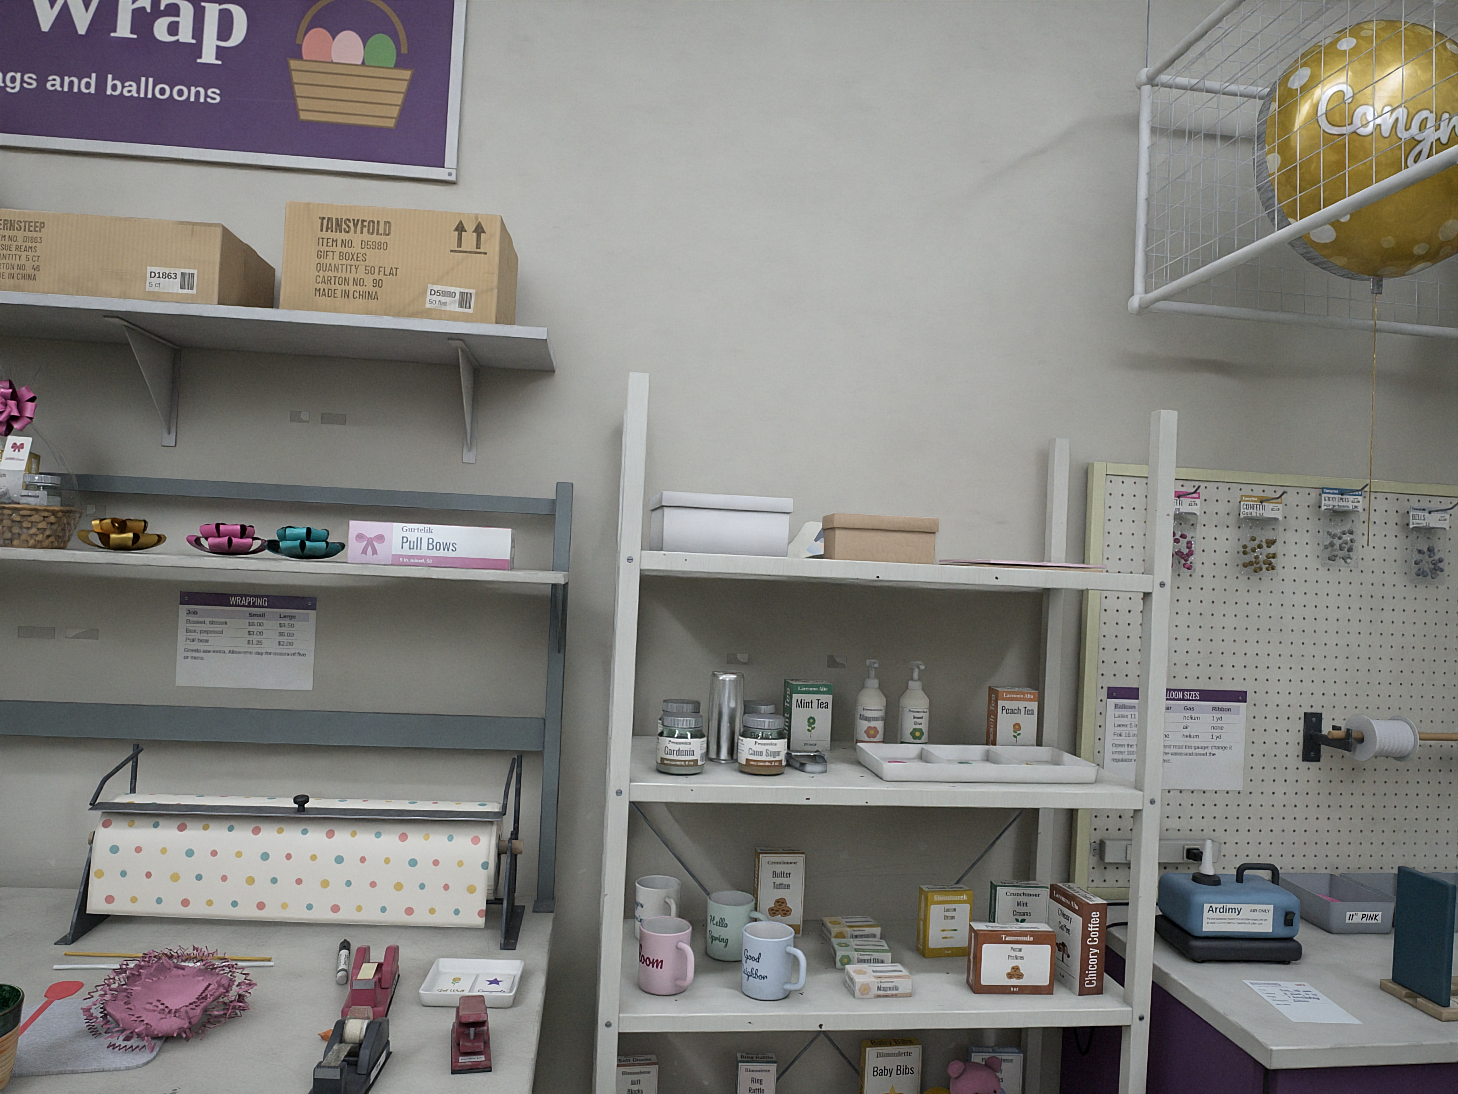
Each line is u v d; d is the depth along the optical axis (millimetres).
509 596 1864
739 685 1645
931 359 1964
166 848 1541
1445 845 2054
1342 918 1806
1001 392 1981
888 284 1955
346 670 1828
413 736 1791
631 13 1898
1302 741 2016
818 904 1931
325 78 1820
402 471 1842
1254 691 2023
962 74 1976
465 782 1852
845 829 1938
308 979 1429
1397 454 2085
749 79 1924
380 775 1834
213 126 1796
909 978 1564
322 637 1823
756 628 1919
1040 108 1995
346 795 1827
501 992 1407
